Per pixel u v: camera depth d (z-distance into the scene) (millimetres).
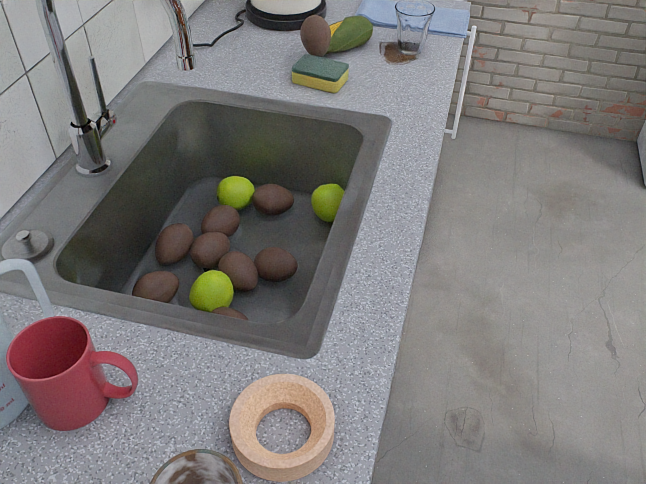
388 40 1326
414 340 1890
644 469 1609
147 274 993
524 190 2406
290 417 690
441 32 1349
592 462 1620
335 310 799
